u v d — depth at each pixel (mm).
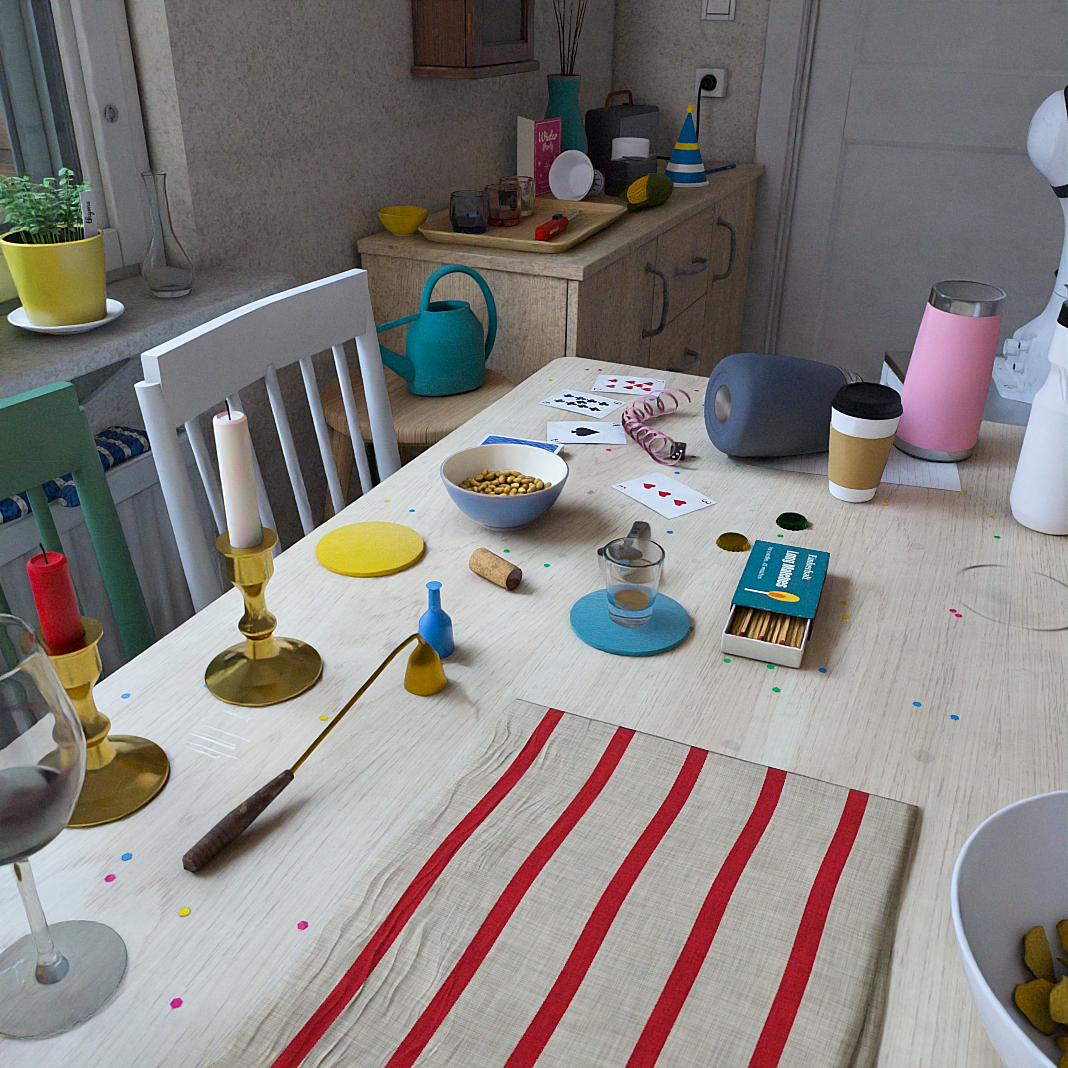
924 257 2619
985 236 2540
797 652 759
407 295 1778
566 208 1990
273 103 1522
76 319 1162
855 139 2568
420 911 558
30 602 1182
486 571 865
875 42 2464
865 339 2767
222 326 1054
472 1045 489
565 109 2201
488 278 1698
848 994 515
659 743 687
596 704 727
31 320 1166
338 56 1637
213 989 518
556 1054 486
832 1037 494
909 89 2471
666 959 534
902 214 2598
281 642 775
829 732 703
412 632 805
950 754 684
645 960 533
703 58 2565
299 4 1529
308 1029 494
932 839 615
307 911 562
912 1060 488
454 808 628
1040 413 925
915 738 698
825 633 811
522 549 926
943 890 581
